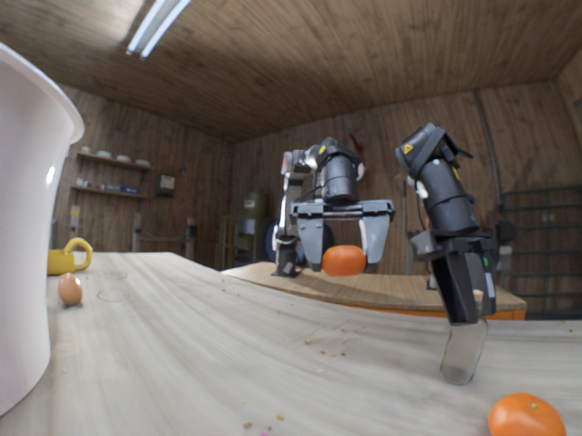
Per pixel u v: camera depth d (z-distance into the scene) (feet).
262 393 0.440
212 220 10.437
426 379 0.358
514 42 1.822
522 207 2.701
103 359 0.456
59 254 1.175
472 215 0.448
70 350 0.429
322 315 1.032
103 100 6.416
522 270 2.534
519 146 2.940
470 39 2.474
